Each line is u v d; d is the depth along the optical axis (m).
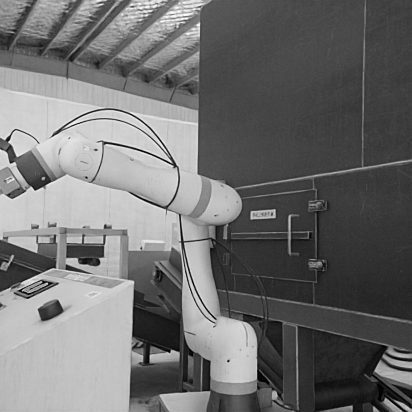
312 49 2.275
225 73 2.885
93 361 0.758
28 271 3.499
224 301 2.760
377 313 1.890
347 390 3.011
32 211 7.082
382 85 1.933
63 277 1.052
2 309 0.968
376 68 1.963
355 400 3.029
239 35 2.784
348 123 2.062
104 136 7.688
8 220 6.918
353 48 2.069
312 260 2.165
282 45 2.458
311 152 2.235
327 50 2.194
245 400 1.421
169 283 4.059
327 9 2.213
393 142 1.872
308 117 2.266
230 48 2.855
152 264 4.894
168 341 4.017
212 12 3.049
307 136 2.264
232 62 2.829
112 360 0.773
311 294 2.186
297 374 2.242
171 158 1.389
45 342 0.724
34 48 20.333
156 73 23.508
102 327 0.767
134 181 1.323
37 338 0.719
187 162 8.421
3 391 0.694
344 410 3.703
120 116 7.844
